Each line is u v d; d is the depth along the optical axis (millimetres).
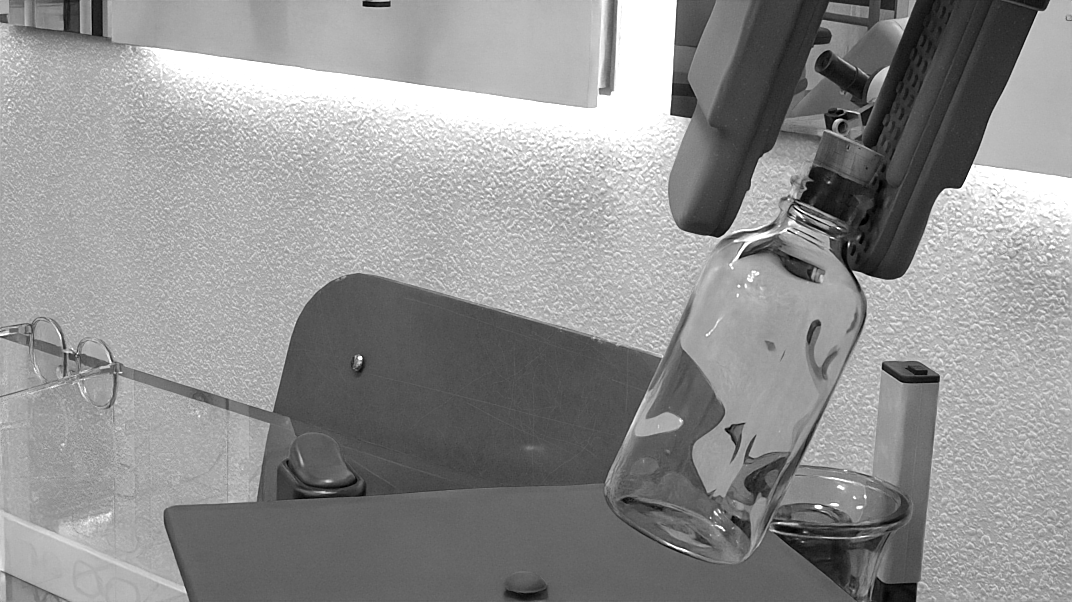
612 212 2110
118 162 2675
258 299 2522
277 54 2295
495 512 797
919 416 897
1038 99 1664
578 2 1983
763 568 743
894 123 440
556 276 2178
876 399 1924
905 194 430
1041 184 1771
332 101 2375
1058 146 1659
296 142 2429
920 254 1866
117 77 2648
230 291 2557
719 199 425
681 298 2066
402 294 1332
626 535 775
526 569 732
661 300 2084
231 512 783
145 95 2613
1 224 2885
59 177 2771
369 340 1345
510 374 1257
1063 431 1793
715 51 423
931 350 1874
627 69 2067
